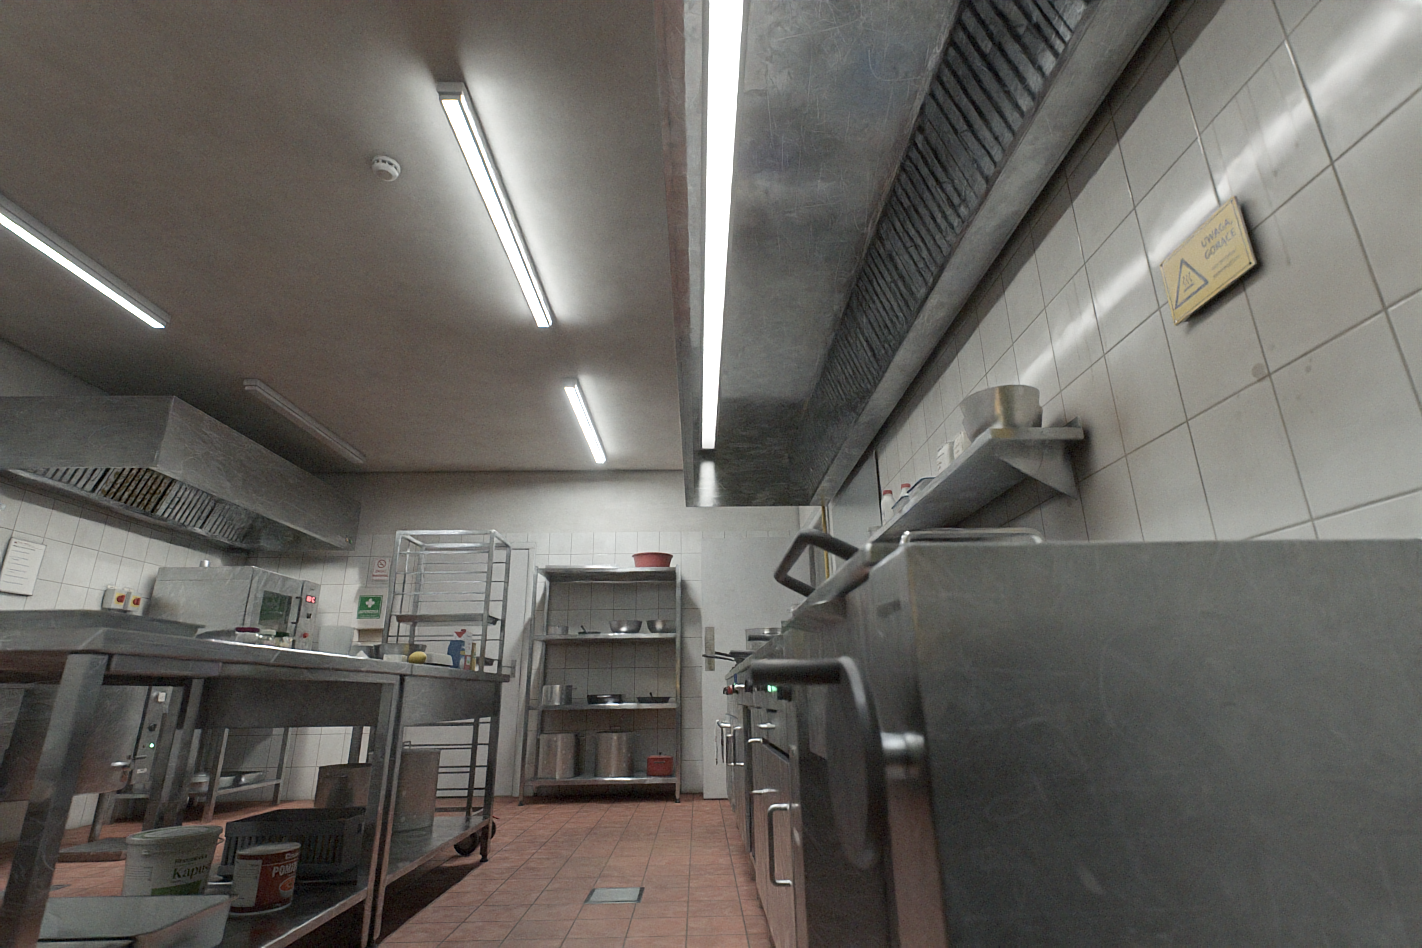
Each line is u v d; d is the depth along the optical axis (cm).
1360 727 56.1
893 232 240.2
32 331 389.0
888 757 59.4
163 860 190.2
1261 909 51.9
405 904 264.1
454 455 596.2
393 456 596.4
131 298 350.2
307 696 241.6
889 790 65.5
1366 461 96.9
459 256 329.0
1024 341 197.3
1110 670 57.1
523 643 590.5
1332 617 58.8
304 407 494.6
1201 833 53.4
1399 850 53.3
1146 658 57.4
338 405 492.2
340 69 230.8
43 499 420.6
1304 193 106.4
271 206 294.0
